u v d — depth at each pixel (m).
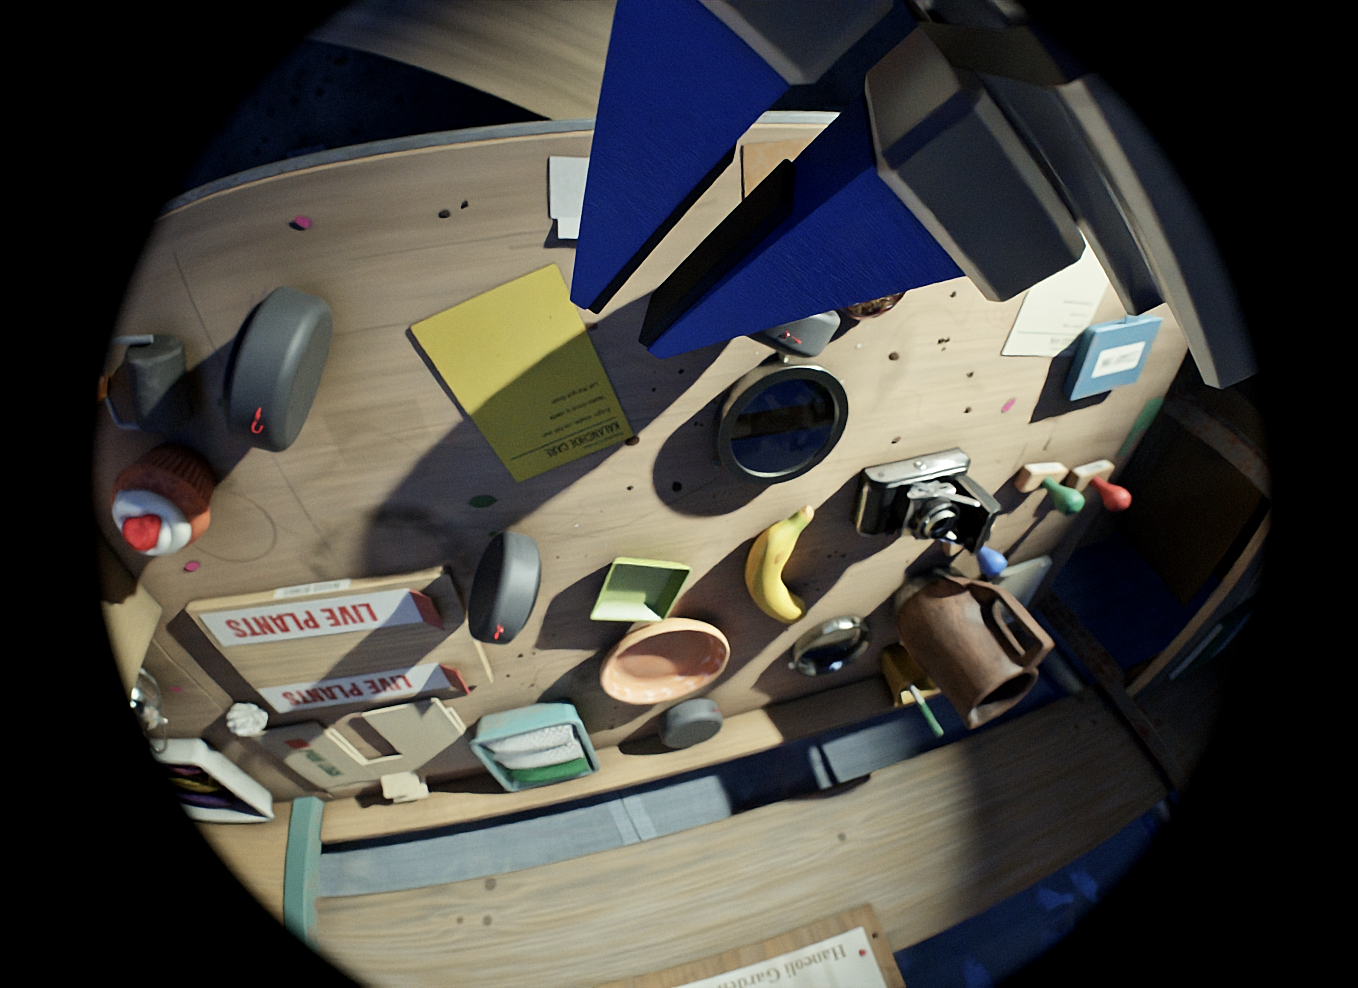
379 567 0.444
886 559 0.636
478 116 0.934
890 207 0.052
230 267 0.271
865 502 0.517
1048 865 0.644
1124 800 0.696
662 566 0.506
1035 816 0.702
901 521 0.542
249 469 0.354
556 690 0.636
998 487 0.603
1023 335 0.460
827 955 0.582
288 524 0.392
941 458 0.523
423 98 0.887
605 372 0.383
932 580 0.654
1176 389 0.634
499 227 0.303
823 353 0.421
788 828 0.719
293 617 0.438
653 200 0.058
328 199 0.267
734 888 0.660
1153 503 0.939
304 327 0.250
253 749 0.573
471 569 0.473
